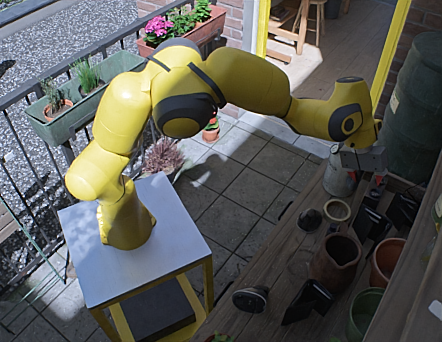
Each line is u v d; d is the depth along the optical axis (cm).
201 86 68.5
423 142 162.0
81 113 154.4
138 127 76.8
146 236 116.4
